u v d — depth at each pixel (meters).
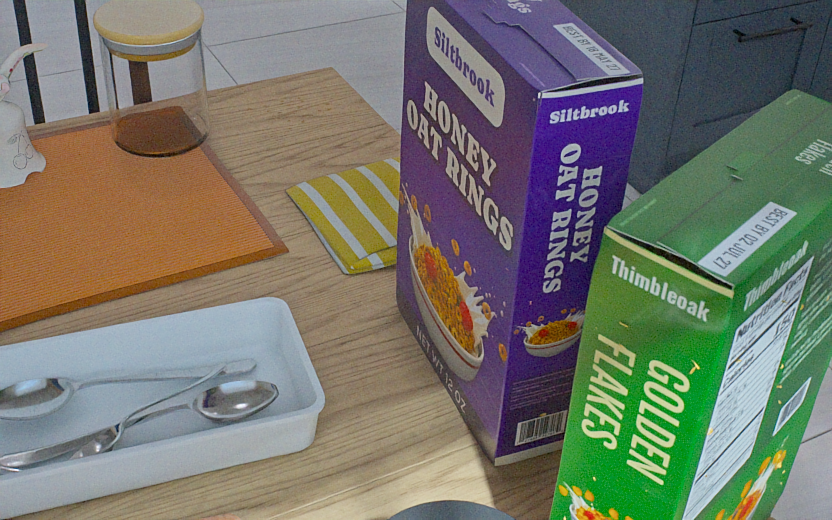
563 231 0.631
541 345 0.680
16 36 2.905
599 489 0.544
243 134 1.079
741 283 0.439
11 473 0.654
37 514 0.685
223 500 0.702
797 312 0.530
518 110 0.593
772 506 0.706
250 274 0.896
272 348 0.815
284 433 0.716
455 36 0.654
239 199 0.980
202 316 0.785
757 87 2.364
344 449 0.743
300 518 0.693
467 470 0.733
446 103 0.688
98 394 0.771
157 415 0.733
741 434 0.549
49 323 0.835
